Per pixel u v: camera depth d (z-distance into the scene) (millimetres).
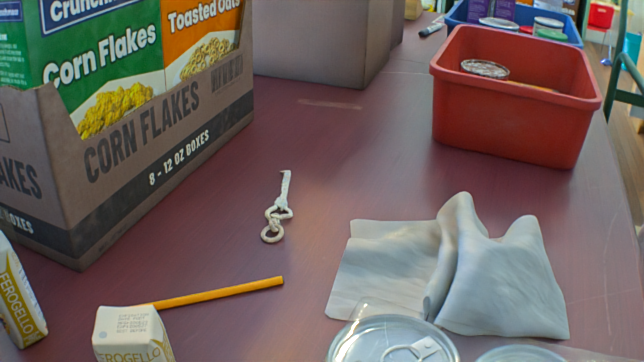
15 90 377
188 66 610
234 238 538
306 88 933
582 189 653
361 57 901
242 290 462
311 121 805
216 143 696
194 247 521
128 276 472
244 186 630
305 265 505
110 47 463
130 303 440
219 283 475
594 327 425
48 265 473
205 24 623
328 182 646
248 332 422
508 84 654
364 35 879
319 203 604
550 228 570
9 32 360
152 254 505
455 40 889
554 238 553
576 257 521
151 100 532
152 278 473
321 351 408
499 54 950
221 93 680
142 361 281
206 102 646
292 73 960
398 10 1146
